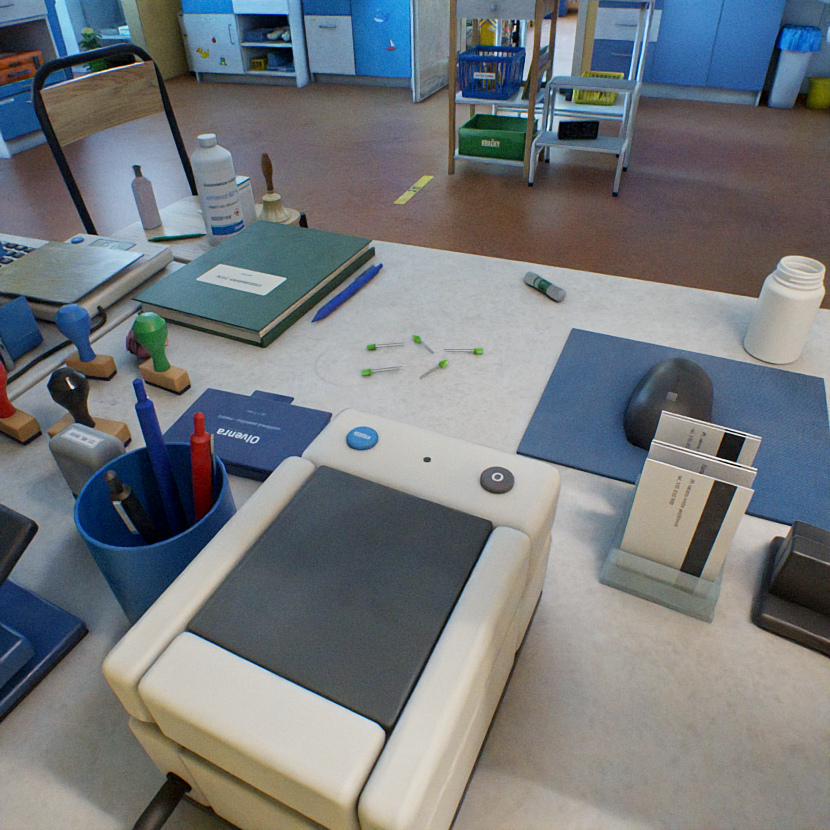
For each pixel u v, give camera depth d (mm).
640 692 329
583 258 2393
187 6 4733
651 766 300
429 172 3198
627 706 323
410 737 200
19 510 440
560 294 644
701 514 336
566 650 349
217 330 616
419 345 593
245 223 1513
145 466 352
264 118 4129
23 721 322
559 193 2931
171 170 3340
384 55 4580
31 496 450
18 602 366
